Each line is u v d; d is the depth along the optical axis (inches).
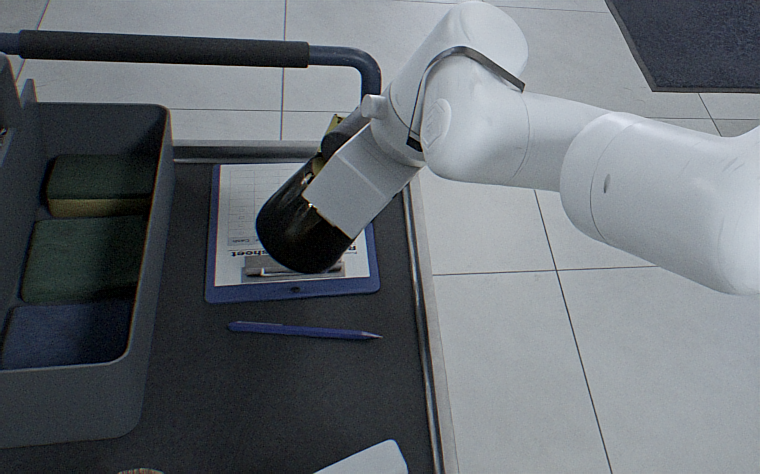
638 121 23.57
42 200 38.84
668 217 20.84
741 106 127.95
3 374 28.47
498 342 86.05
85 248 36.80
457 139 26.71
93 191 38.15
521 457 77.02
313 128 104.35
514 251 95.93
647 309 93.55
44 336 33.31
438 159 27.05
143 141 40.50
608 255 98.56
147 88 103.56
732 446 82.57
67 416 30.18
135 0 116.32
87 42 42.01
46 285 34.96
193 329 35.64
